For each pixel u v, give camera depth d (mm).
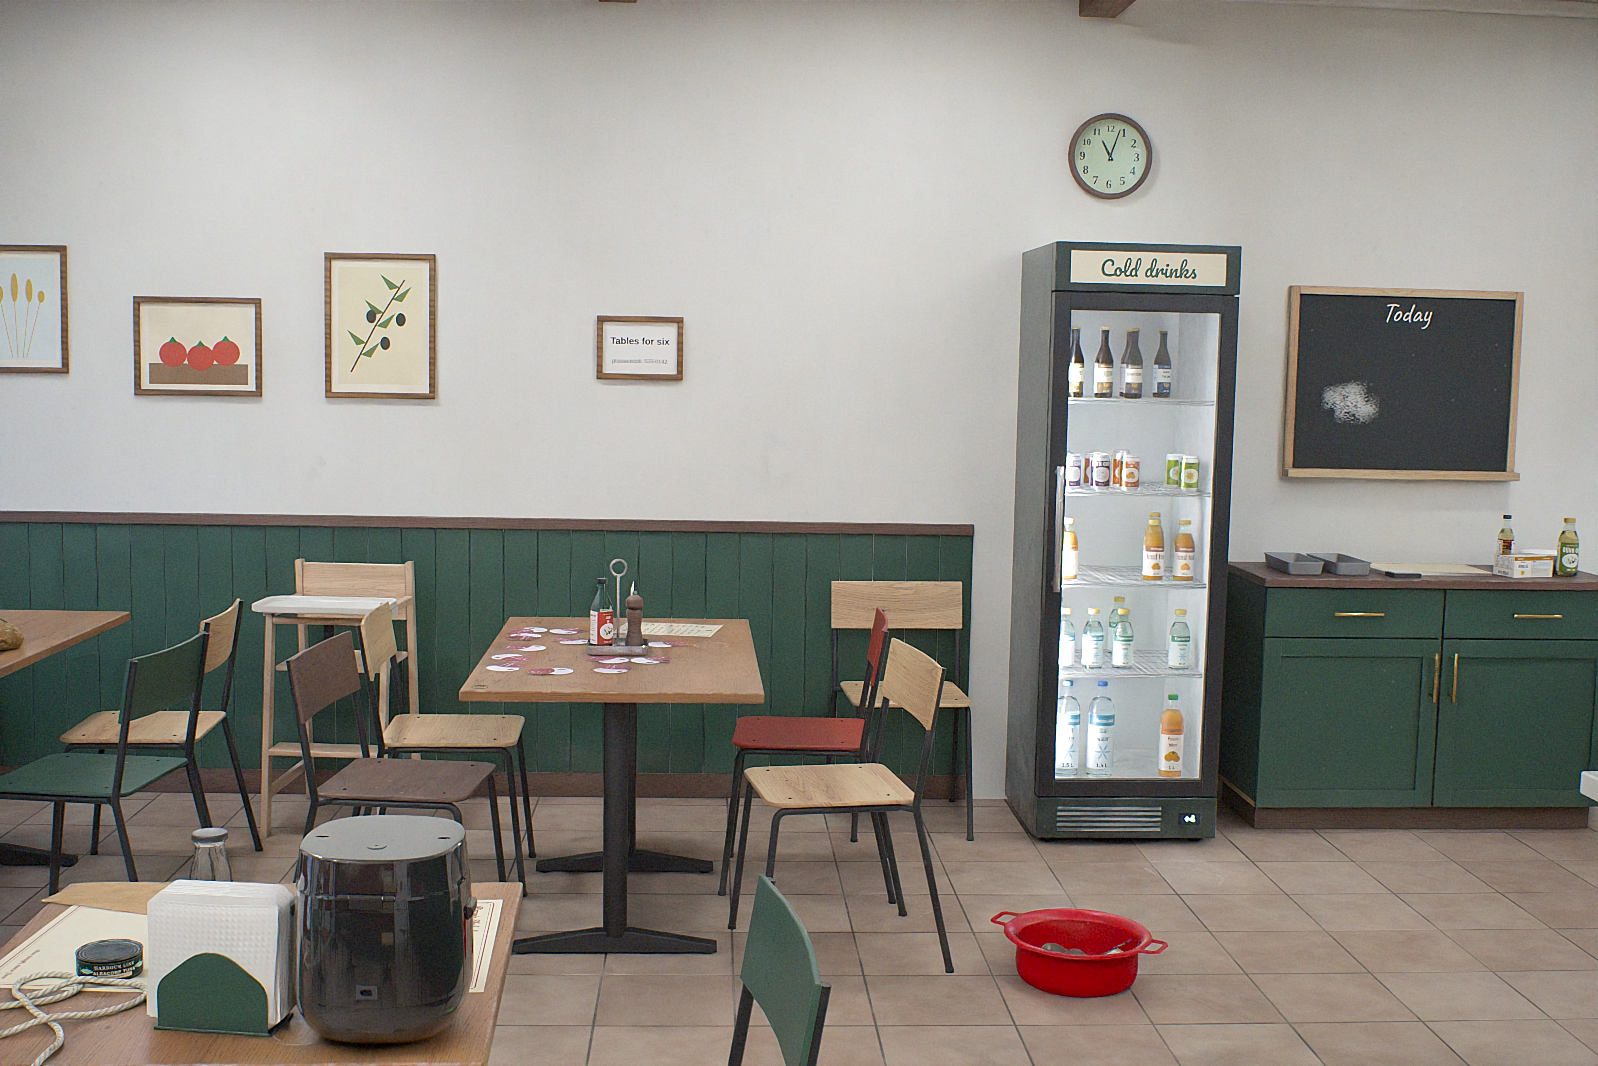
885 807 4383
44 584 5935
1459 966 4511
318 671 4471
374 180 5862
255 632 5990
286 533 5960
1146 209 6005
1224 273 5427
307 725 5930
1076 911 4552
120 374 5885
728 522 6022
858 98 5916
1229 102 5981
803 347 5994
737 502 6039
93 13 5756
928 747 4351
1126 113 5967
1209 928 4800
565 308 5939
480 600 6019
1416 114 6018
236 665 5998
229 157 5829
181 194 5833
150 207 5832
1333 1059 3890
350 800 4326
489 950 2364
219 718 5169
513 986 4260
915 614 6011
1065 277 5404
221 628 4984
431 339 5909
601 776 6102
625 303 5948
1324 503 6145
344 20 5801
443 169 5870
